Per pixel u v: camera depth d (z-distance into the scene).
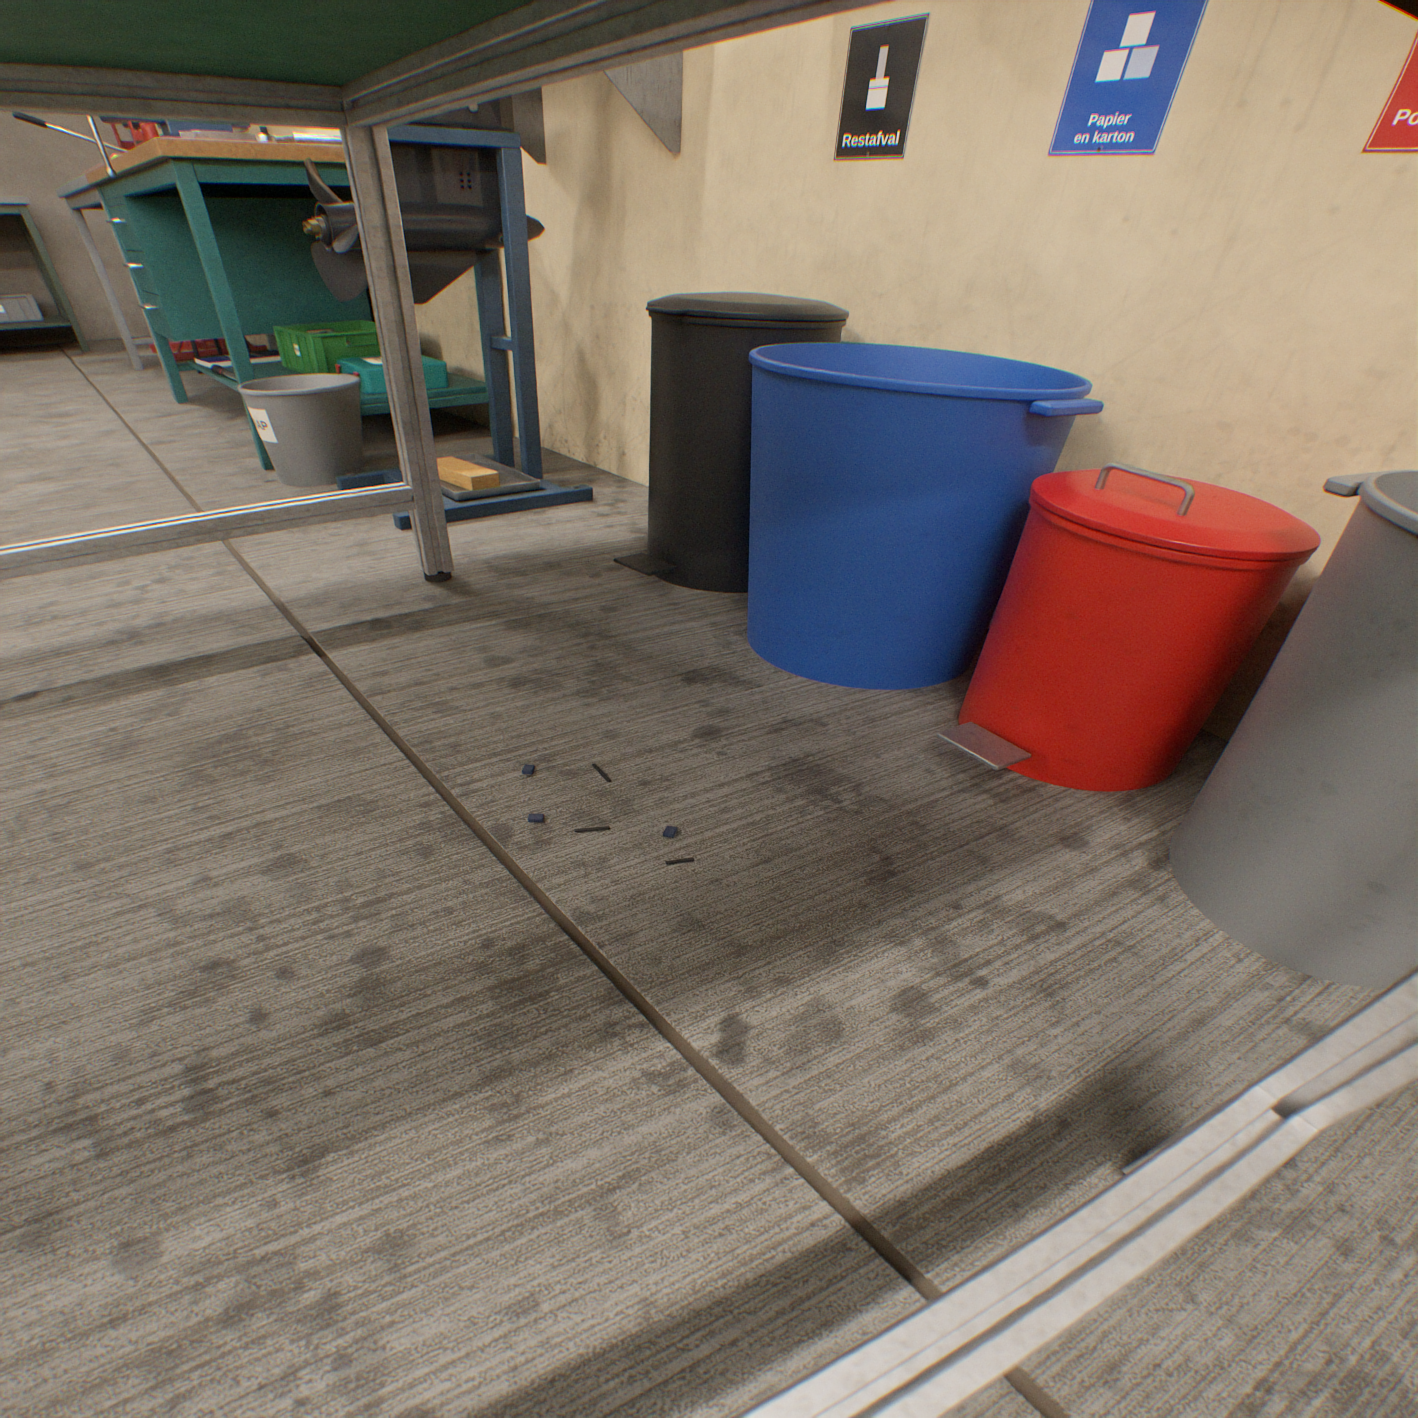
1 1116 0.627
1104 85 0.853
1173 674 0.905
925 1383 0.339
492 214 1.498
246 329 2.569
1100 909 0.883
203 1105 0.652
